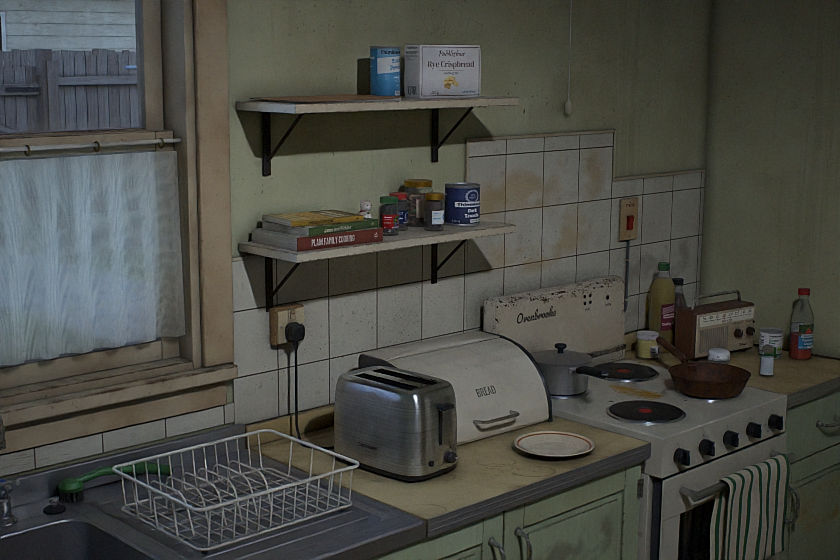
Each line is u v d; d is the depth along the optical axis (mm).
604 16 3515
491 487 2580
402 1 2990
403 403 2581
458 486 2585
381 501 2498
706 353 3645
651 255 3812
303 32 2801
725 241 3932
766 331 3665
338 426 2720
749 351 3766
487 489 2568
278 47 2759
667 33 3727
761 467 3087
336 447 2734
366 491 2552
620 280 3596
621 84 3608
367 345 3056
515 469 2692
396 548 2353
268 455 2776
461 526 2487
